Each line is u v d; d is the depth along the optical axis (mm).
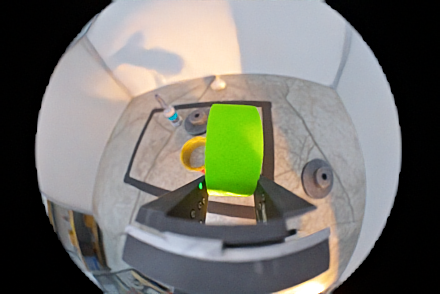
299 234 185
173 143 400
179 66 498
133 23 174
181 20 240
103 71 380
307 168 250
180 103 493
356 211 132
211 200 291
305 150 284
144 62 446
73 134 279
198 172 303
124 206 336
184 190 79
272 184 78
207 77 547
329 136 275
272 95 398
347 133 251
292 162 282
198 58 449
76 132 303
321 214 195
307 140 294
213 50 400
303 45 246
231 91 451
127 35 232
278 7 118
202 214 97
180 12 196
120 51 317
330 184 209
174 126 436
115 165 446
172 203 56
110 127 593
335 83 309
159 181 349
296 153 288
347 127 259
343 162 225
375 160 106
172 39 336
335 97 327
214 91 475
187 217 66
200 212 92
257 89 427
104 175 447
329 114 305
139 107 606
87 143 405
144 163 396
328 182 198
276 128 336
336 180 215
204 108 419
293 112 346
